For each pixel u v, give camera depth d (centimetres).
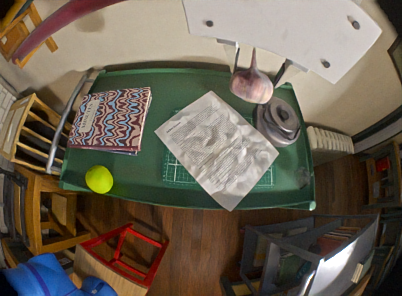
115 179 30.7
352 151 65.0
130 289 31.2
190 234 98.4
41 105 43.0
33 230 30.3
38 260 12.1
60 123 31.2
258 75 13.2
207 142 34.3
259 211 105.5
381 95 23.6
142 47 39.4
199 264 89.1
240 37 8.1
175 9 26.3
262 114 33.3
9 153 23.0
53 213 68.8
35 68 30.8
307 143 34.8
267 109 33.3
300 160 34.0
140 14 26.6
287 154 34.5
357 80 29.0
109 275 32.5
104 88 40.3
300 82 46.3
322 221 98.7
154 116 36.7
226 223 102.1
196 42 38.1
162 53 42.7
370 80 23.1
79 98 65.4
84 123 31.6
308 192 30.8
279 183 31.7
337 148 64.6
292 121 31.9
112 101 34.1
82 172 30.5
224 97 39.7
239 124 36.4
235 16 6.4
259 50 37.5
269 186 31.1
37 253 24.9
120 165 31.9
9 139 25.2
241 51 39.5
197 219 102.9
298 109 39.3
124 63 45.8
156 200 29.7
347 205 102.2
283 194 30.7
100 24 26.4
